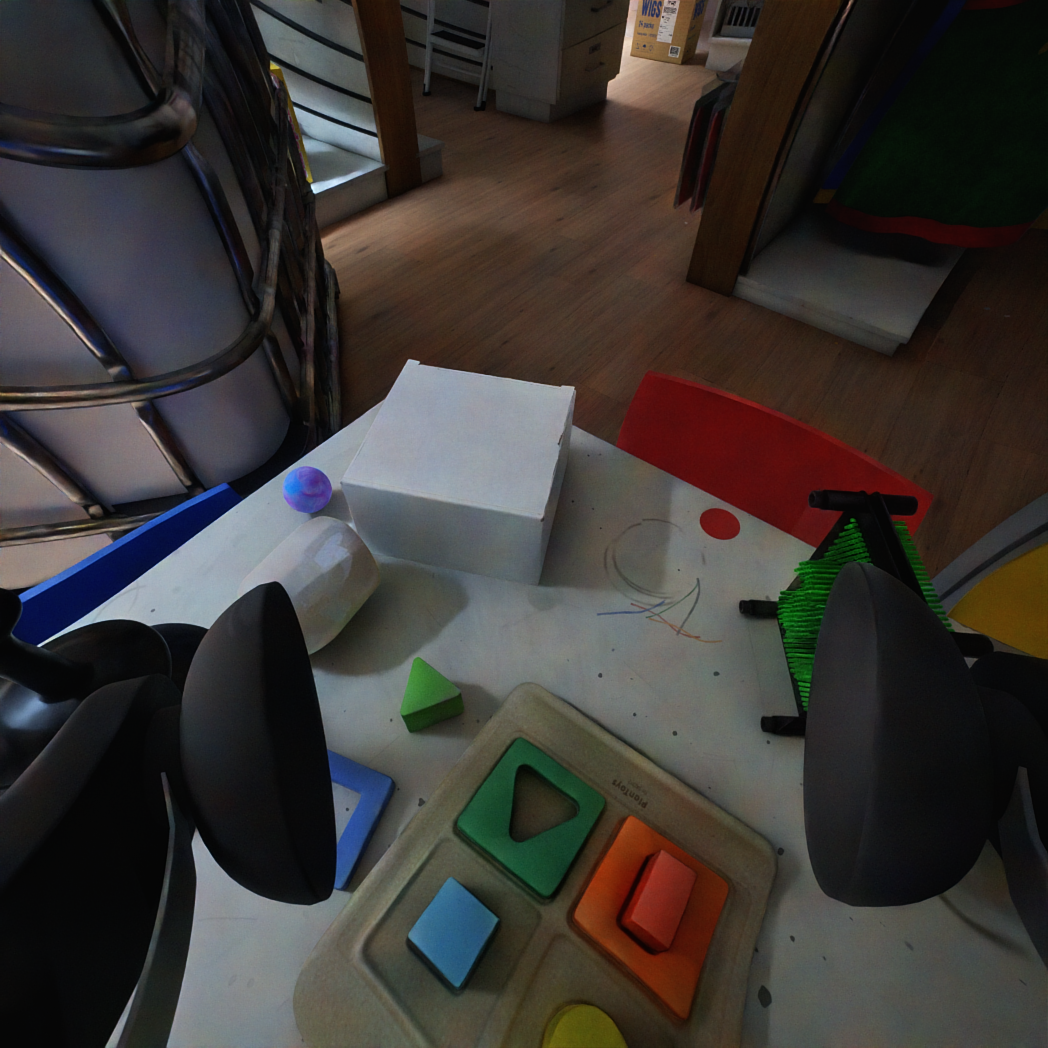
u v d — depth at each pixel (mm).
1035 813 58
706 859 287
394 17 1893
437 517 360
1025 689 61
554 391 412
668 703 349
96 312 582
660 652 370
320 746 89
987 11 1506
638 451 622
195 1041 256
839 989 268
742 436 559
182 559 406
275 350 785
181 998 262
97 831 53
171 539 447
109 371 617
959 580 985
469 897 247
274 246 830
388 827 302
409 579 401
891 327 1593
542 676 358
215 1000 261
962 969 279
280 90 1261
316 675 355
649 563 414
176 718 65
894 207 1700
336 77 1998
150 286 588
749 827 289
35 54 494
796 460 540
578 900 272
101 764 54
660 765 326
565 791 298
